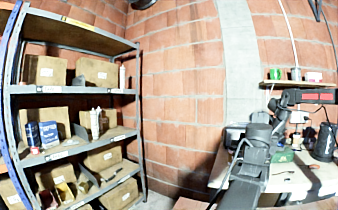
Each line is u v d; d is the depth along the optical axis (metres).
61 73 0.662
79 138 0.768
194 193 1.112
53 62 0.590
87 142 0.707
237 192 0.127
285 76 0.687
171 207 1.116
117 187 0.970
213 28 0.945
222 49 0.929
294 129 0.661
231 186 0.142
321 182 0.191
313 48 0.504
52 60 0.580
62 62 0.657
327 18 0.321
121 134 0.961
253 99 0.821
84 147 0.654
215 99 0.990
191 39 1.053
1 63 0.186
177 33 1.115
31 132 0.413
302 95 0.267
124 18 1.430
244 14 0.773
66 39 0.703
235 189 0.133
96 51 1.087
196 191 1.101
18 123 0.460
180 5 1.073
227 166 0.551
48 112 0.598
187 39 1.071
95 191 0.688
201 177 1.073
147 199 1.241
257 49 0.768
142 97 1.359
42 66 0.516
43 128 0.478
